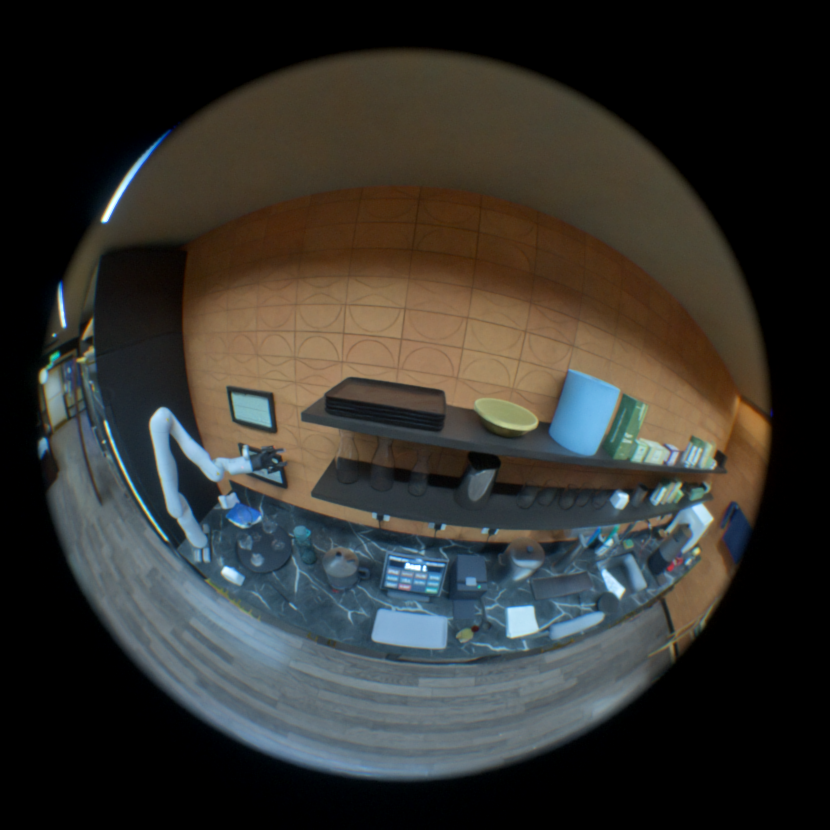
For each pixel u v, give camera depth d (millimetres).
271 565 801
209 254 614
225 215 482
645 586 544
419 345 708
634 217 199
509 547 849
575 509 710
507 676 716
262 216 547
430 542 1061
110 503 922
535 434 635
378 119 170
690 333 411
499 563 878
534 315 611
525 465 828
